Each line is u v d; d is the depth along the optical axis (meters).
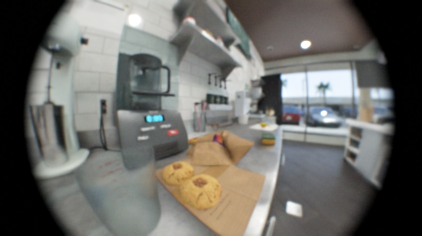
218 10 1.039
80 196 0.100
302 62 2.438
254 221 0.105
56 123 0.133
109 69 0.368
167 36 0.586
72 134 0.211
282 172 1.360
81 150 0.242
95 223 0.071
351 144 1.093
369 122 0.678
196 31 0.508
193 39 0.585
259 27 1.632
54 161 0.119
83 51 0.260
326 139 2.169
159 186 0.181
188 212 0.127
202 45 0.661
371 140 0.606
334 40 1.315
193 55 0.789
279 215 0.684
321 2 0.702
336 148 1.733
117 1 0.300
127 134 0.228
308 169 1.279
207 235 0.091
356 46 1.117
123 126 0.228
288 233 0.493
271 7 1.106
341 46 1.381
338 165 1.125
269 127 0.765
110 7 0.285
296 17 1.158
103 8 0.262
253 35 1.913
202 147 0.351
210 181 0.170
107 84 0.371
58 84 0.164
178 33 0.513
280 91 2.028
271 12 1.206
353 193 0.546
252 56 2.134
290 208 0.725
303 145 2.308
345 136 1.773
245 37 1.653
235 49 1.423
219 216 0.117
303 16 1.084
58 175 0.113
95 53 0.303
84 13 0.206
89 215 0.078
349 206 0.449
